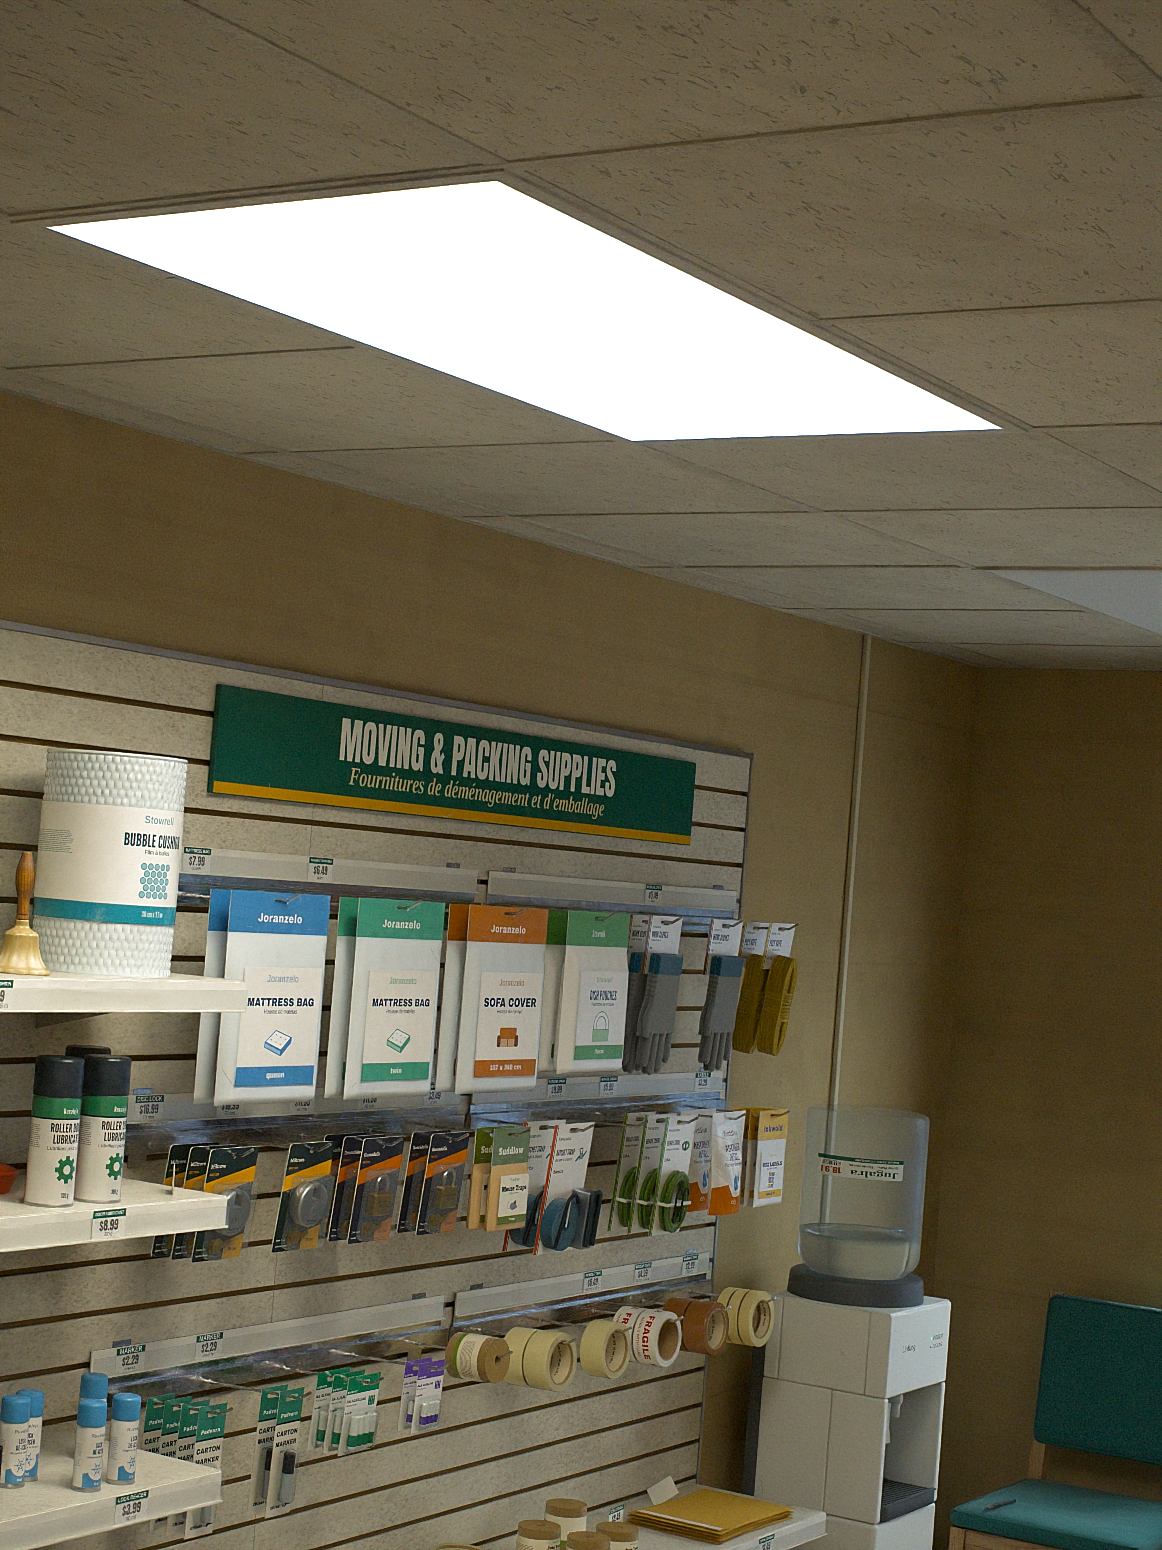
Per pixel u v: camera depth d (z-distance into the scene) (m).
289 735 4.105
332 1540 4.307
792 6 1.804
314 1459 4.278
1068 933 6.286
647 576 5.088
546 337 2.950
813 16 1.821
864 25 1.831
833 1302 5.373
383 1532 4.452
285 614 4.134
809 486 3.889
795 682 5.640
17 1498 3.320
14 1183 3.553
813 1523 5.142
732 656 5.394
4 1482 3.367
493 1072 4.313
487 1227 4.340
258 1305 4.116
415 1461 4.503
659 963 4.759
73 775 3.472
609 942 4.642
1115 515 3.938
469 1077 4.262
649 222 2.420
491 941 4.322
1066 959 6.284
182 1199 3.527
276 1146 3.964
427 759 4.428
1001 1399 6.280
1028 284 2.541
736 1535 4.930
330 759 4.198
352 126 2.181
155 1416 3.802
